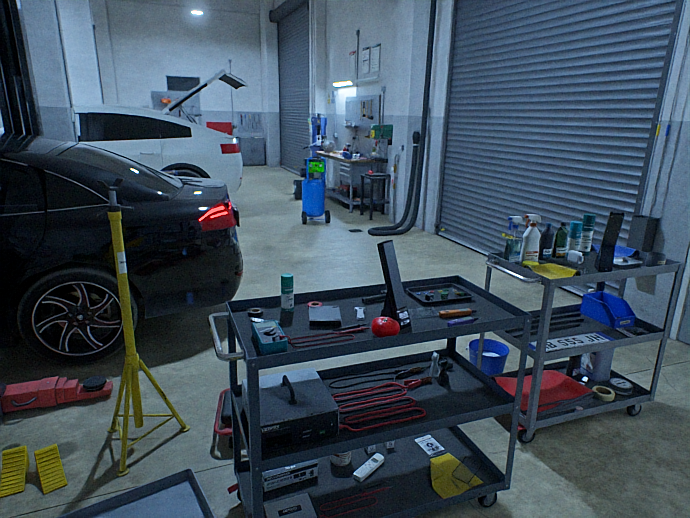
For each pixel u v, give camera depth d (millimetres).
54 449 2325
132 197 3264
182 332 3764
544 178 4985
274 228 7183
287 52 13404
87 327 3227
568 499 2213
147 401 2873
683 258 3699
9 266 2931
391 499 2018
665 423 2785
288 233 6905
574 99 4562
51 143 3429
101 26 12928
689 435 2688
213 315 1841
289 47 13132
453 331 1757
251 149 15143
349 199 8804
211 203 3477
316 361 3366
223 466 2362
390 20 7720
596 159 4401
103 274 3146
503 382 2809
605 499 2221
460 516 2102
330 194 9351
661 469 2422
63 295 3227
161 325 3879
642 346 3709
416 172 7255
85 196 3148
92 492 2197
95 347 3254
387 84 7999
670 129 3711
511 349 3605
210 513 2045
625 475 2373
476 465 2224
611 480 2337
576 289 4727
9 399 2703
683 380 3246
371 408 1976
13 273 2946
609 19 4179
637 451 2545
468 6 5939
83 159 4294
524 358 1920
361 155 8909
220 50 14377
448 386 2149
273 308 1978
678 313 3782
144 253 3216
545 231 2652
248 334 1743
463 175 6305
